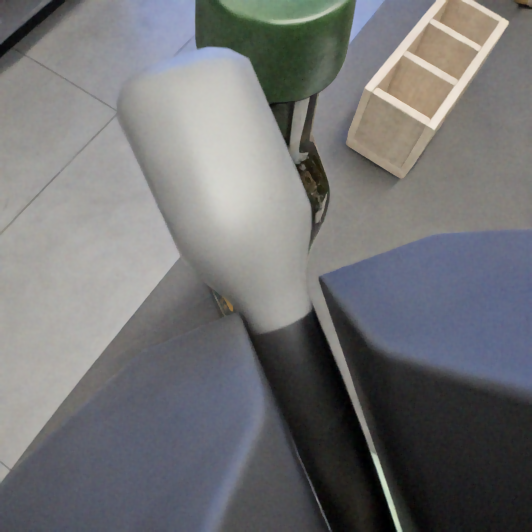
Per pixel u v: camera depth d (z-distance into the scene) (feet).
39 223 4.205
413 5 1.392
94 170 4.429
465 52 1.098
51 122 4.573
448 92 1.057
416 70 1.062
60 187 4.342
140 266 4.140
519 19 1.417
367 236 1.117
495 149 1.233
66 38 4.945
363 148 1.165
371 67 1.295
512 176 1.208
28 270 4.050
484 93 1.295
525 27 1.406
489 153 1.227
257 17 0.295
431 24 1.095
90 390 0.950
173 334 1.001
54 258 4.105
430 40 1.129
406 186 1.173
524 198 1.188
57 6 5.067
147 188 4.408
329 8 0.302
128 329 0.998
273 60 0.318
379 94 1.008
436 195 1.171
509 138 1.249
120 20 5.081
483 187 1.189
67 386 3.751
